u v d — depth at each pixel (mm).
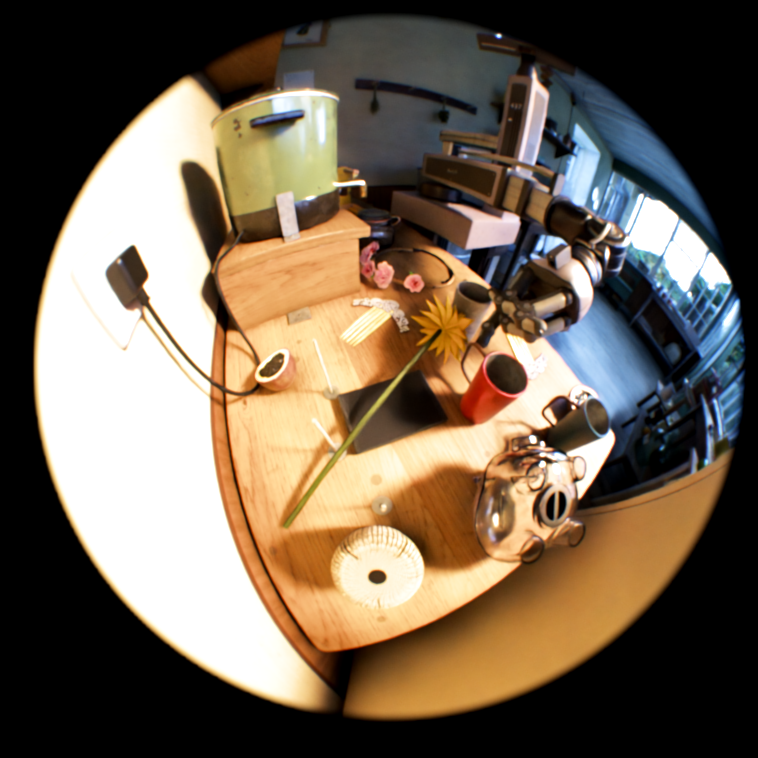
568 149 796
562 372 315
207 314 270
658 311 1503
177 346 143
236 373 279
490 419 262
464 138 431
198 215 234
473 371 305
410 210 580
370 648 118
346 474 217
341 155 787
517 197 268
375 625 112
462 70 353
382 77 402
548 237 2556
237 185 185
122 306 75
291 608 114
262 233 257
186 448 138
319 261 306
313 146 186
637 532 74
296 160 188
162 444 105
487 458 232
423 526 187
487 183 310
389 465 226
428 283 404
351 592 98
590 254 164
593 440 168
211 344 268
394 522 189
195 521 100
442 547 173
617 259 156
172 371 152
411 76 412
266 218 239
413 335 338
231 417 240
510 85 145
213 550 97
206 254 283
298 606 117
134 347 95
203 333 246
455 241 513
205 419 194
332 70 299
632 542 70
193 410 174
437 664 64
